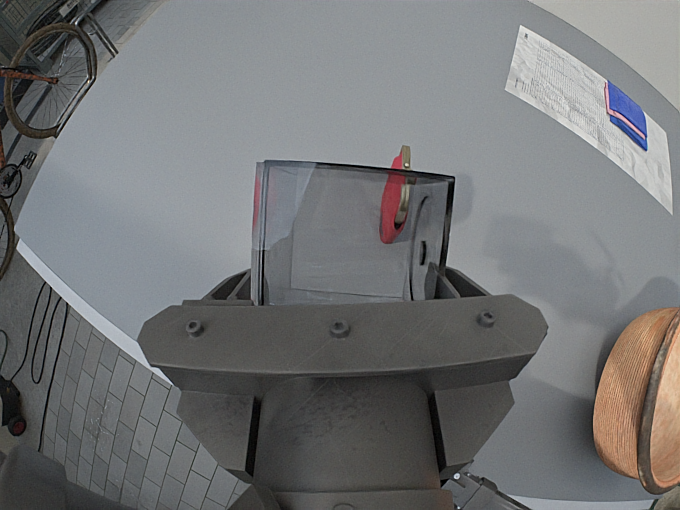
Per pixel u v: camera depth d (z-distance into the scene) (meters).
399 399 0.083
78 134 0.568
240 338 0.077
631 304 0.482
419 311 0.082
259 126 0.556
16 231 0.517
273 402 0.087
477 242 0.509
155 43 0.625
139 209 0.523
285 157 0.541
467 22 0.633
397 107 0.565
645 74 0.621
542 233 0.513
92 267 0.499
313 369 0.070
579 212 0.523
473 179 0.534
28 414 1.059
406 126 0.555
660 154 0.568
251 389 0.093
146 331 0.078
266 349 0.074
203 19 0.639
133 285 0.493
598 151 0.557
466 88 0.579
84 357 1.162
